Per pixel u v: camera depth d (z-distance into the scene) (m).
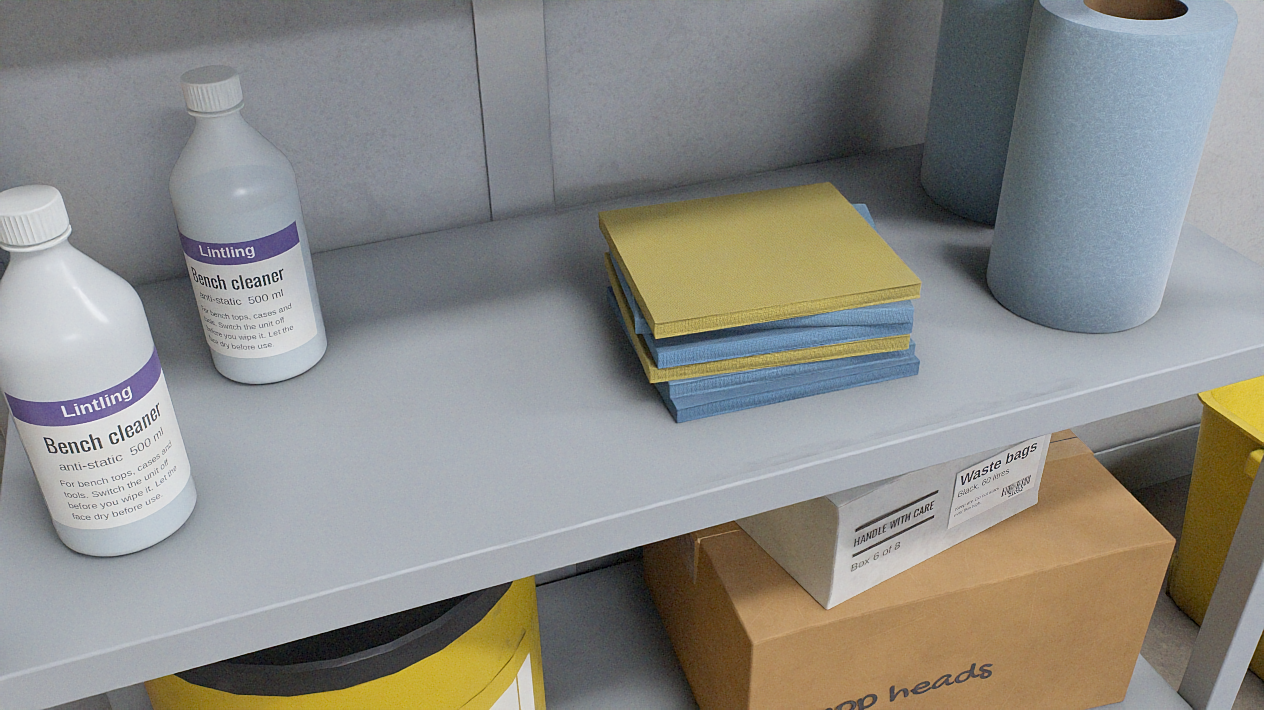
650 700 1.032
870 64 0.983
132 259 0.845
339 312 0.811
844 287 0.704
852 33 0.961
